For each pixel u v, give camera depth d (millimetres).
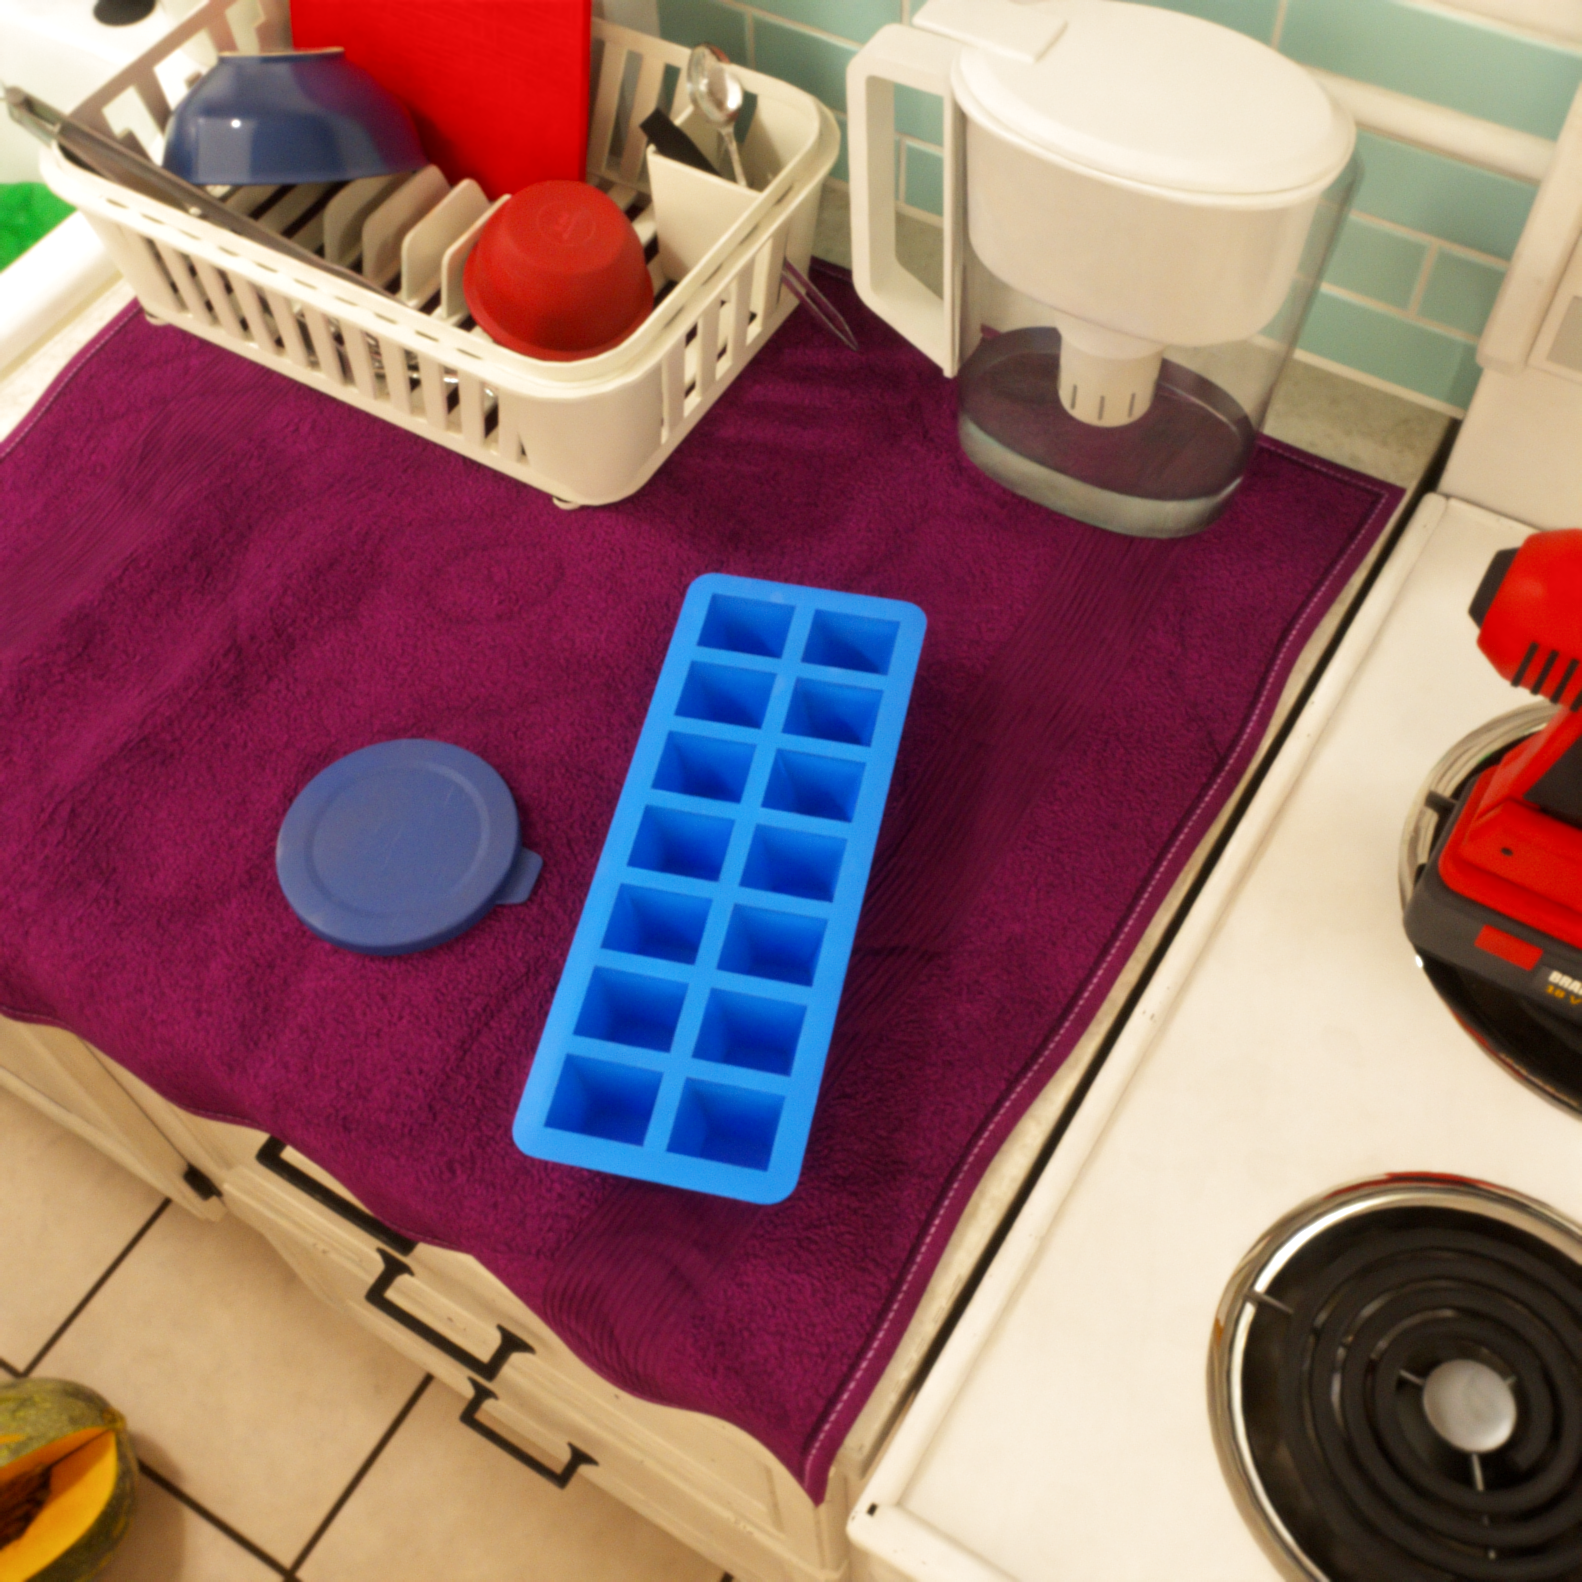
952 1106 744
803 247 975
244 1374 1604
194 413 984
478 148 1028
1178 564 899
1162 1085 753
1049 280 803
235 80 950
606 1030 763
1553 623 603
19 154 1281
